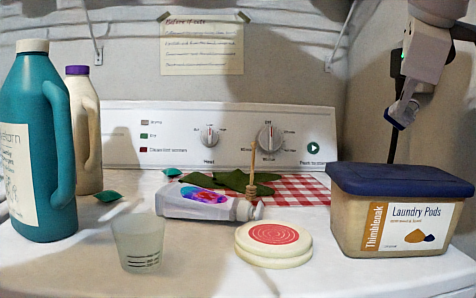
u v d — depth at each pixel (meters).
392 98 0.754
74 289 0.290
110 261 0.353
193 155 0.815
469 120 0.487
